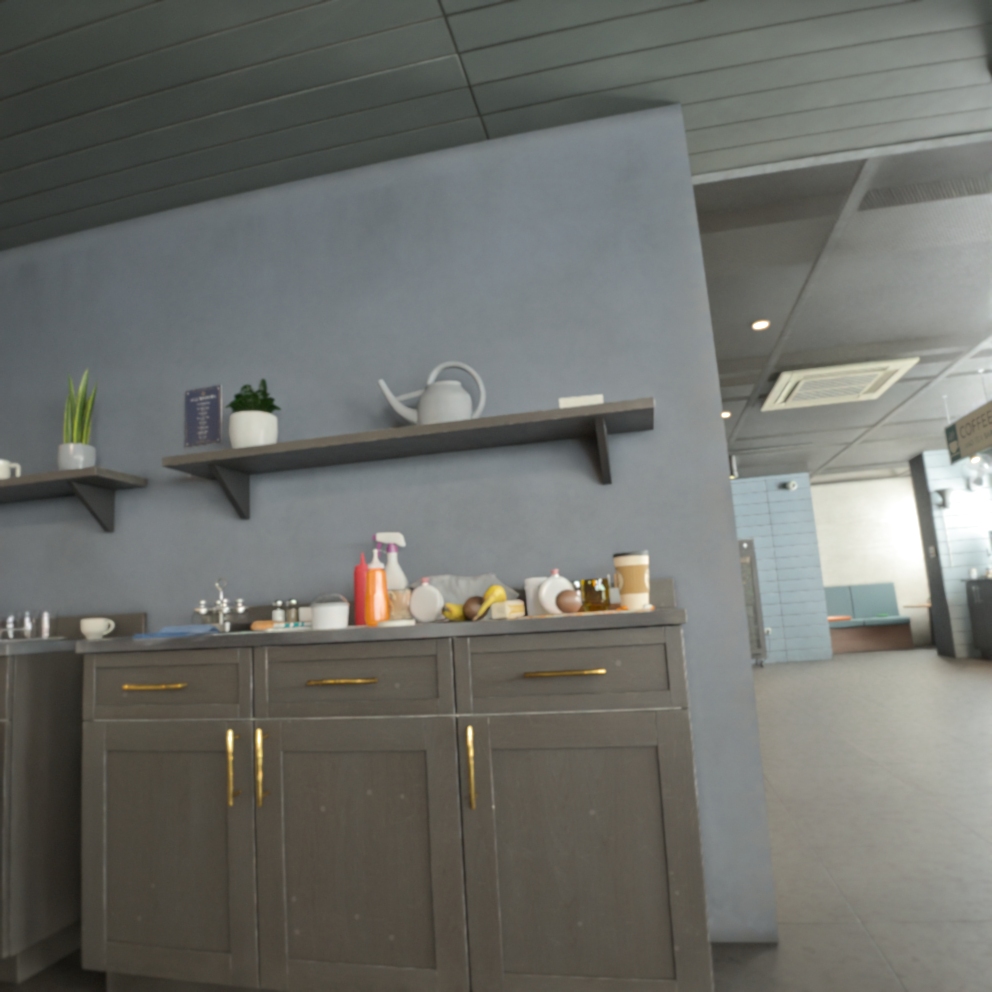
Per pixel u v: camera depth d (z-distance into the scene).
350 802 1.493
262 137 2.169
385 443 1.957
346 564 2.132
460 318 2.177
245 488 2.222
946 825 2.429
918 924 1.725
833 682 6.512
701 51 1.919
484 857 1.405
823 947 1.660
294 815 1.517
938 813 2.568
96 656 1.685
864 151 2.395
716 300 3.594
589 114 2.161
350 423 2.205
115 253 2.539
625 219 2.108
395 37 1.815
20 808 1.723
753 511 9.123
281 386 2.283
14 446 2.503
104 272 2.536
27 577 2.397
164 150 2.187
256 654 1.589
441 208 2.256
